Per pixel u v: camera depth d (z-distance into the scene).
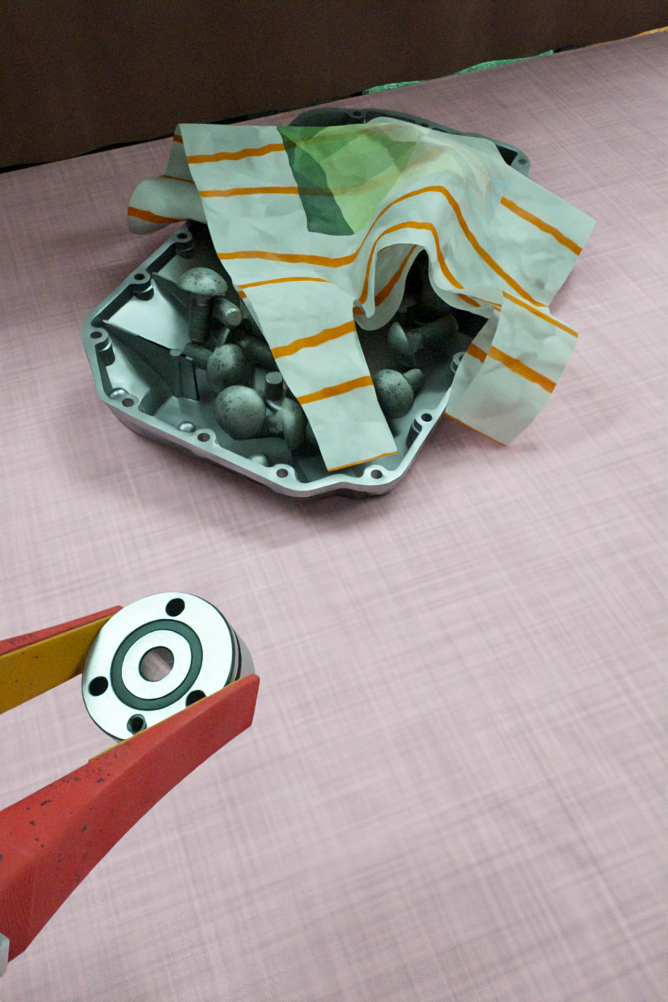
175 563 0.556
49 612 0.537
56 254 0.760
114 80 0.826
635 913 0.421
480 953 0.413
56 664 0.333
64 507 0.588
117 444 0.621
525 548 0.553
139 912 0.430
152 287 0.653
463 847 0.442
